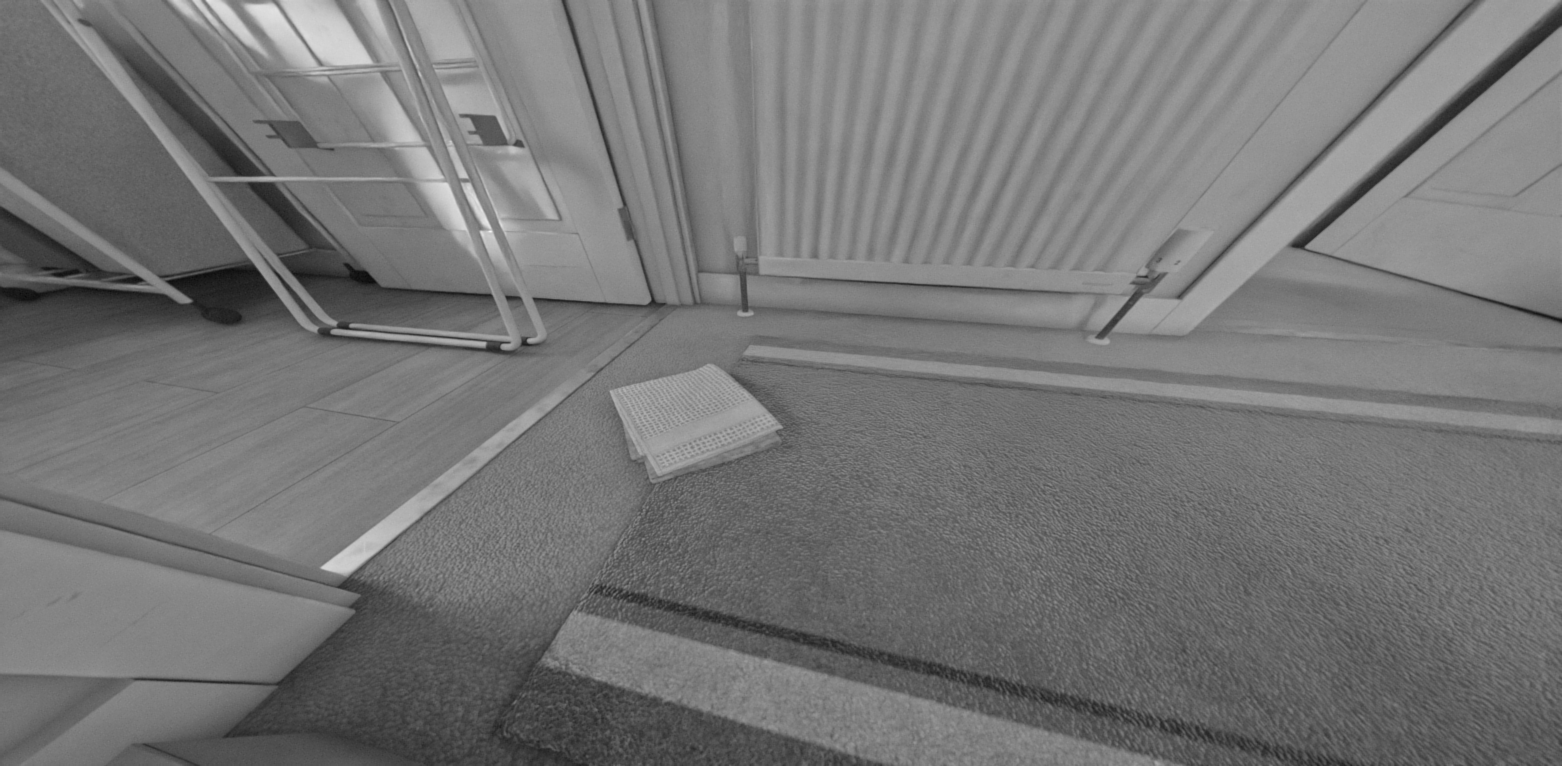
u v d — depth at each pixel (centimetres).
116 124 70.6
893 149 54.6
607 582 33.8
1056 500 41.0
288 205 99.2
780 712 26.1
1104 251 58.6
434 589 34.3
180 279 114.8
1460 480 42.6
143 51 75.6
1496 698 26.3
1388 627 30.1
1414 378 60.7
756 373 63.4
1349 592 32.5
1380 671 27.8
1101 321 75.0
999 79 46.4
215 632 24.7
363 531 39.5
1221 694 26.7
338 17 57.2
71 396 61.7
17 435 53.5
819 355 68.2
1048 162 51.6
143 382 65.0
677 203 73.7
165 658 22.9
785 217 65.0
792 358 67.4
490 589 34.2
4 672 18.3
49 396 61.8
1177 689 27.0
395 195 80.2
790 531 38.1
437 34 56.7
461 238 85.3
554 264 85.9
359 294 101.2
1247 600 32.1
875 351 69.2
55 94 64.9
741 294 82.0
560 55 55.5
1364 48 44.1
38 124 64.1
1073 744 24.5
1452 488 41.6
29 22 61.9
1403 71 44.8
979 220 58.9
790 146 56.7
